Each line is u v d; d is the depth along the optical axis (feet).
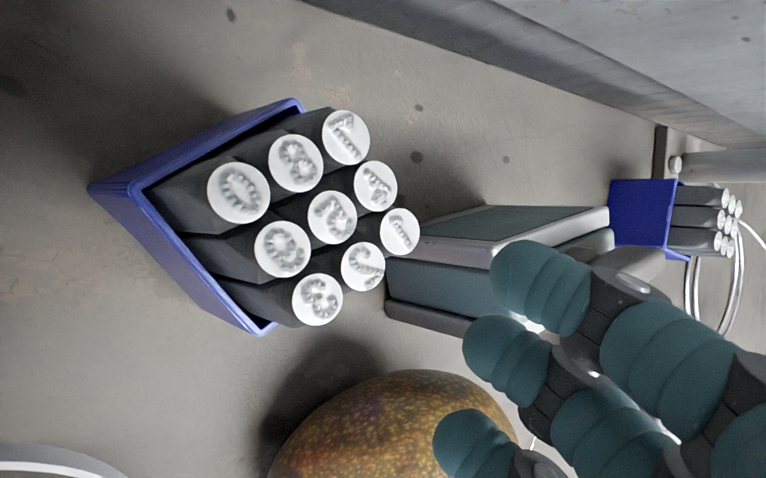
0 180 0.430
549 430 0.243
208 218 0.326
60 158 0.446
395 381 0.603
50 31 0.442
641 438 0.209
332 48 0.609
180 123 0.500
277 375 0.617
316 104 0.605
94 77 0.455
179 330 0.526
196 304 0.536
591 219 0.660
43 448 0.357
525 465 0.250
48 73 0.441
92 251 0.465
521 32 2.485
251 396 0.595
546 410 0.242
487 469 0.248
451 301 0.616
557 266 0.216
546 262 0.218
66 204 0.450
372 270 0.398
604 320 0.202
